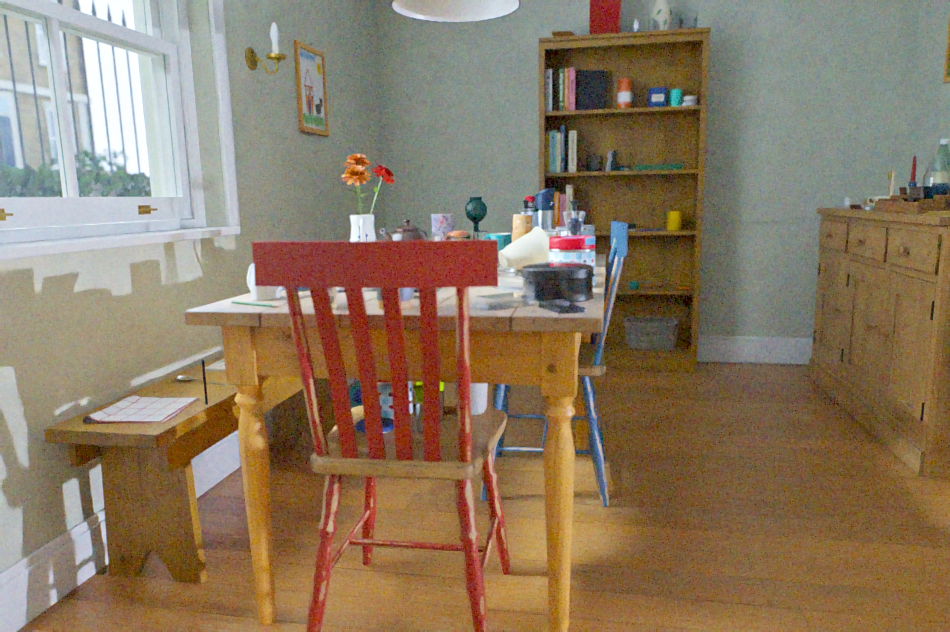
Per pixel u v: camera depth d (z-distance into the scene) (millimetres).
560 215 3764
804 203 3734
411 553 1892
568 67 3806
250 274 1578
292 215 2956
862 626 1544
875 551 1861
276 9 2790
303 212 3062
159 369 2095
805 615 1587
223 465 2420
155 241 2014
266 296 1528
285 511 2160
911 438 2429
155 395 1870
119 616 1631
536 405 3198
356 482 2370
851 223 3034
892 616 1579
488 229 4082
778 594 1671
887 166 3627
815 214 3733
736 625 1554
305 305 1451
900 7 3491
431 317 1255
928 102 3364
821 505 2136
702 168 3537
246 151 2575
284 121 2871
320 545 1449
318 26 3190
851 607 1615
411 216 4157
